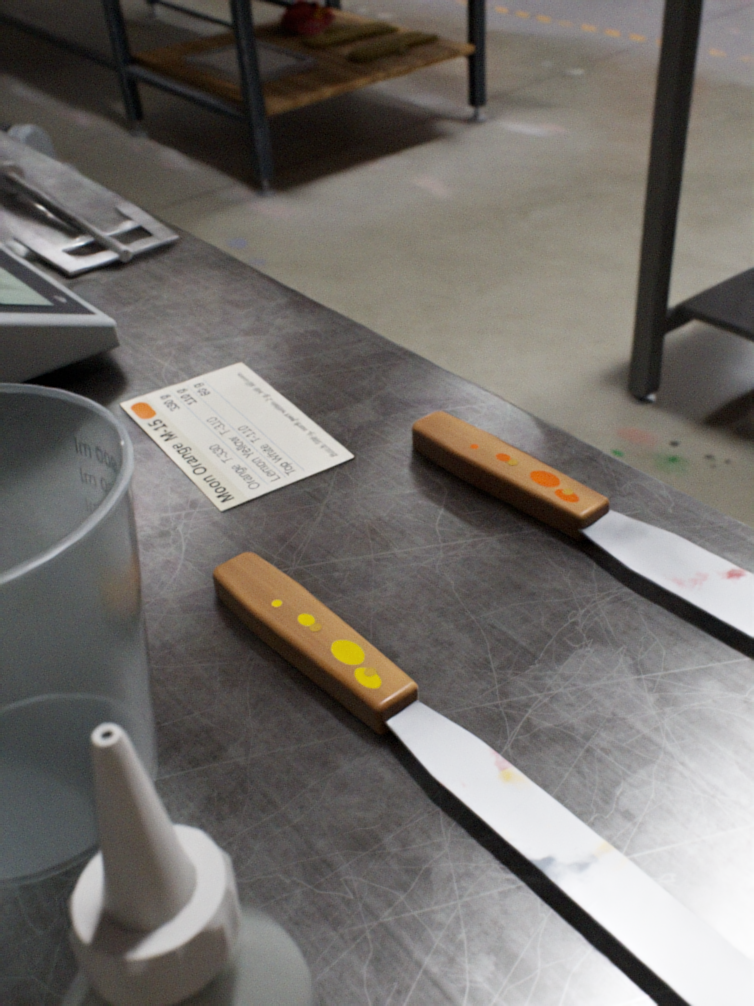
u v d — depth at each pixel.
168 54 3.768
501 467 0.534
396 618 0.476
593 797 0.396
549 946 0.353
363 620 0.477
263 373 0.654
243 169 3.574
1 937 0.369
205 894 0.214
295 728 0.430
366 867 0.379
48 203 0.853
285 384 0.643
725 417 2.254
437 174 3.438
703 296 2.247
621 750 0.412
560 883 0.360
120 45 3.712
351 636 0.446
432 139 3.689
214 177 3.532
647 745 0.413
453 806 0.396
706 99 3.791
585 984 0.343
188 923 0.210
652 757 0.409
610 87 3.974
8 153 0.986
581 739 0.417
